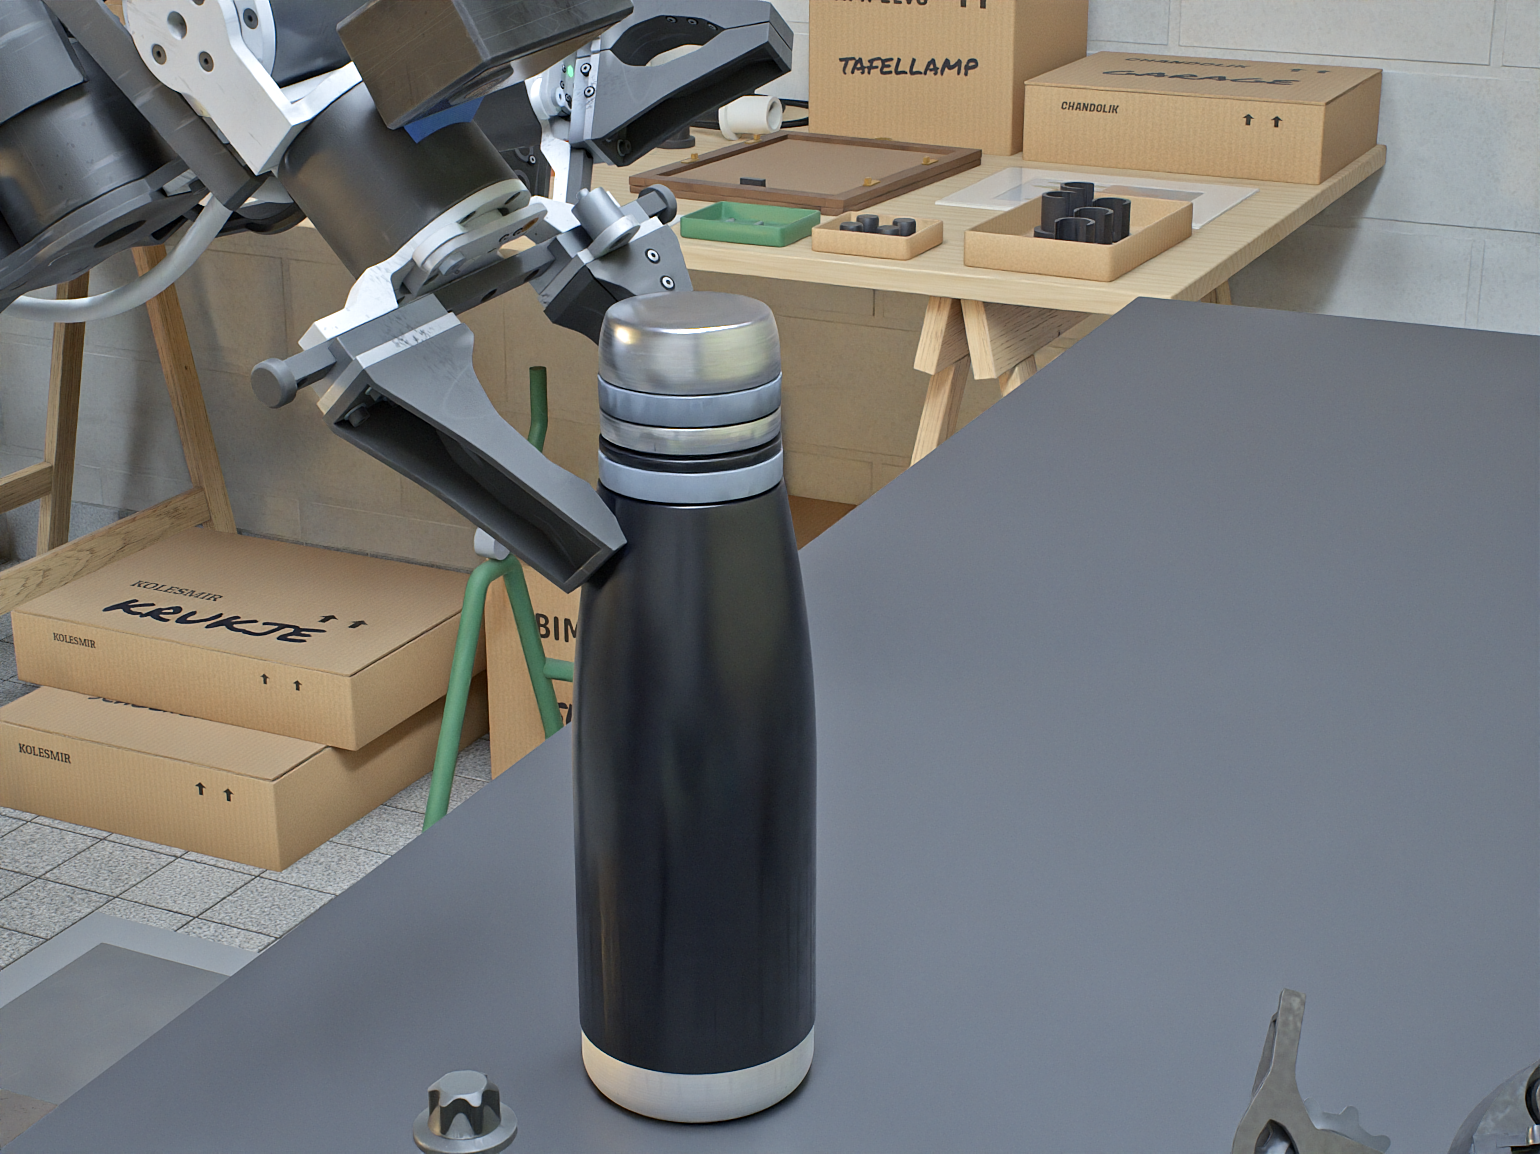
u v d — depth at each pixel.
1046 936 0.870
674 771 0.714
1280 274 2.698
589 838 0.738
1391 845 0.937
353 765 2.791
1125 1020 0.816
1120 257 2.028
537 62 0.706
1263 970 0.847
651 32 1.068
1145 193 2.358
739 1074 0.750
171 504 3.242
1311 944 0.865
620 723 0.716
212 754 2.721
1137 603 1.179
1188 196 2.345
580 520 0.698
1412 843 0.939
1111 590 1.196
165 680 2.818
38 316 0.837
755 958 0.739
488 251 0.750
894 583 1.205
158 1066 0.791
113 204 0.752
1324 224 2.663
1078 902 0.894
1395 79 2.583
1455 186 2.589
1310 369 1.570
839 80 2.595
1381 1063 0.791
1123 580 1.209
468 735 3.006
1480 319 2.619
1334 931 0.873
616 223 0.752
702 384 0.687
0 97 0.743
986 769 1.002
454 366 0.700
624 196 2.352
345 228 0.723
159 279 0.790
